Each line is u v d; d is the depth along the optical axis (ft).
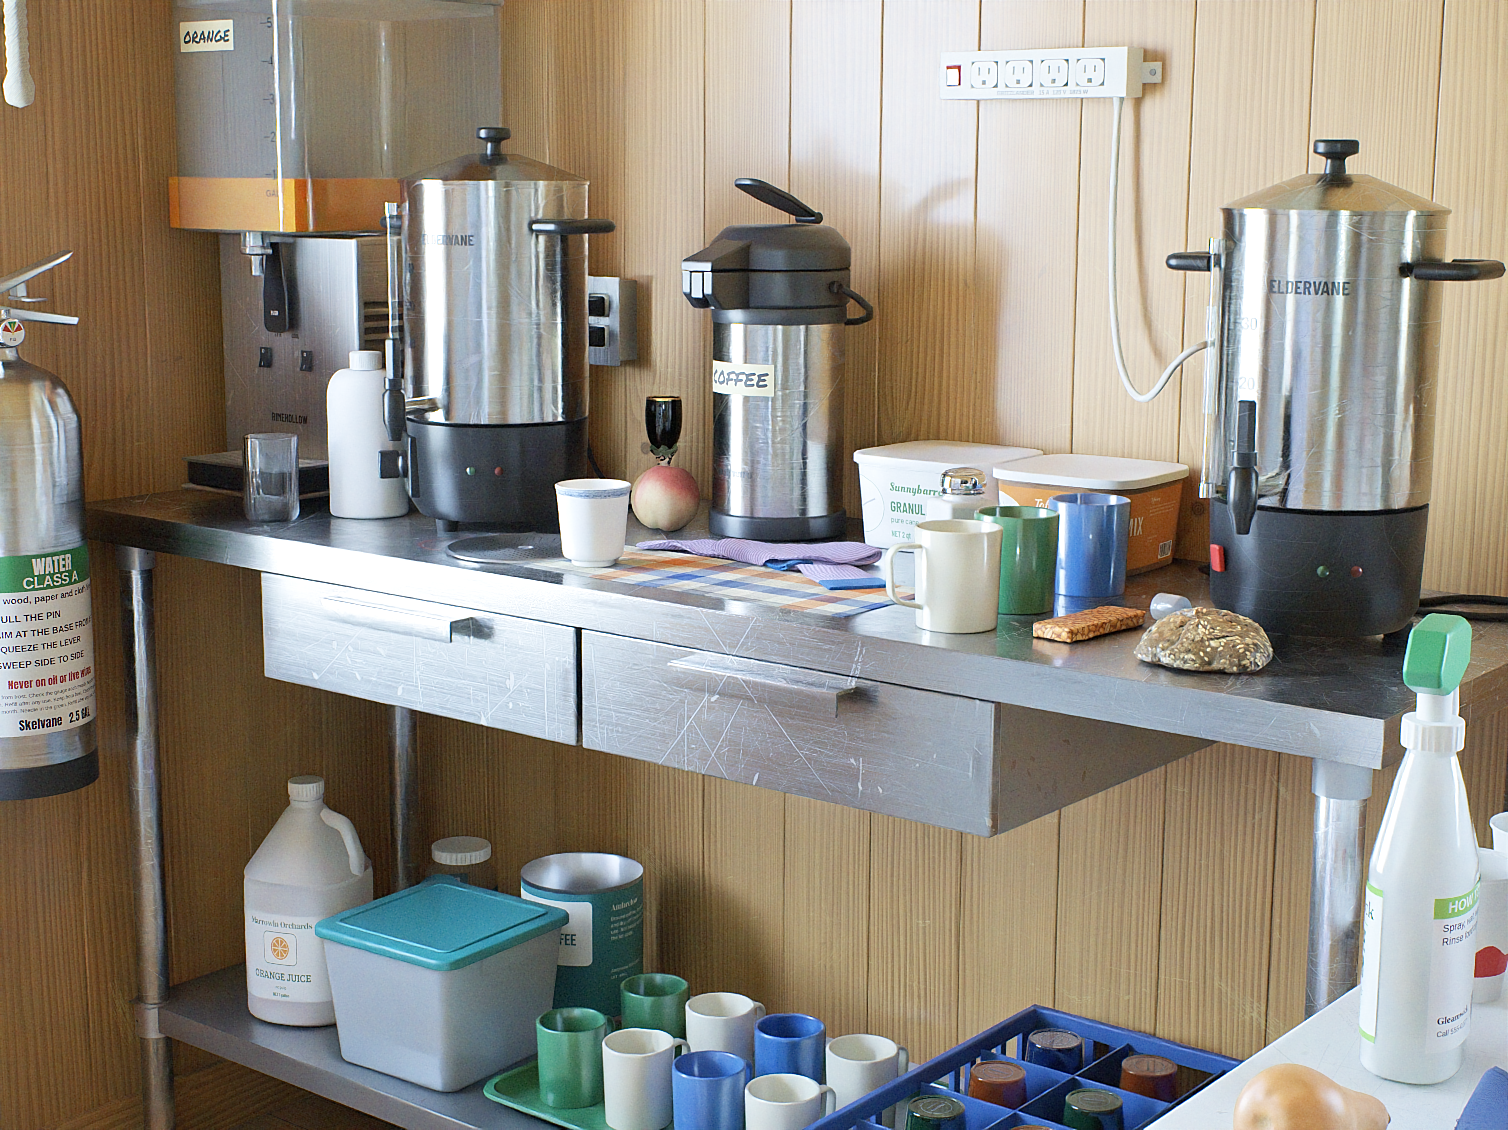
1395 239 6.262
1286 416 6.383
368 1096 8.686
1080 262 8.210
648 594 7.319
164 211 9.414
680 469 8.536
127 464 9.415
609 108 9.521
